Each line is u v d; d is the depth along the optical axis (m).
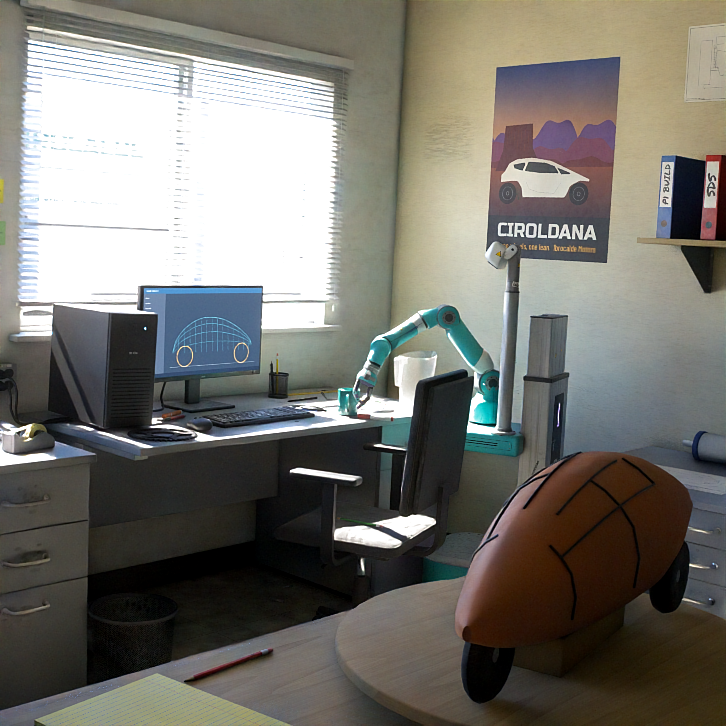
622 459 1.648
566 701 1.391
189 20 4.097
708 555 3.245
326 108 4.709
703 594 3.261
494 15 4.598
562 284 4.426
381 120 4.902
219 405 4.066
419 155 4.924
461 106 4.745
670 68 4.047
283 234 4.500
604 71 4.242
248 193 4.344
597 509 1.496
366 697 1.493
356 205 4.848
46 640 3.101
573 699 1.399
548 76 4.424
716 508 3.208
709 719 1.351
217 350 4.081
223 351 4.105
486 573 1.381
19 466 2.959
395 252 5.053
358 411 4.059
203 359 4.032
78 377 3.588
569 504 1.485
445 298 4.857
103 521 3.864
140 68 3.937
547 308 4.482
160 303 3.848
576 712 1.359
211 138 4.194
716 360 3.975
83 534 3.154
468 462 4.808
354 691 1.511
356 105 4.779
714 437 3.846
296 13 4.473
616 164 4.227
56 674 3.137
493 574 1.374
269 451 4.402
